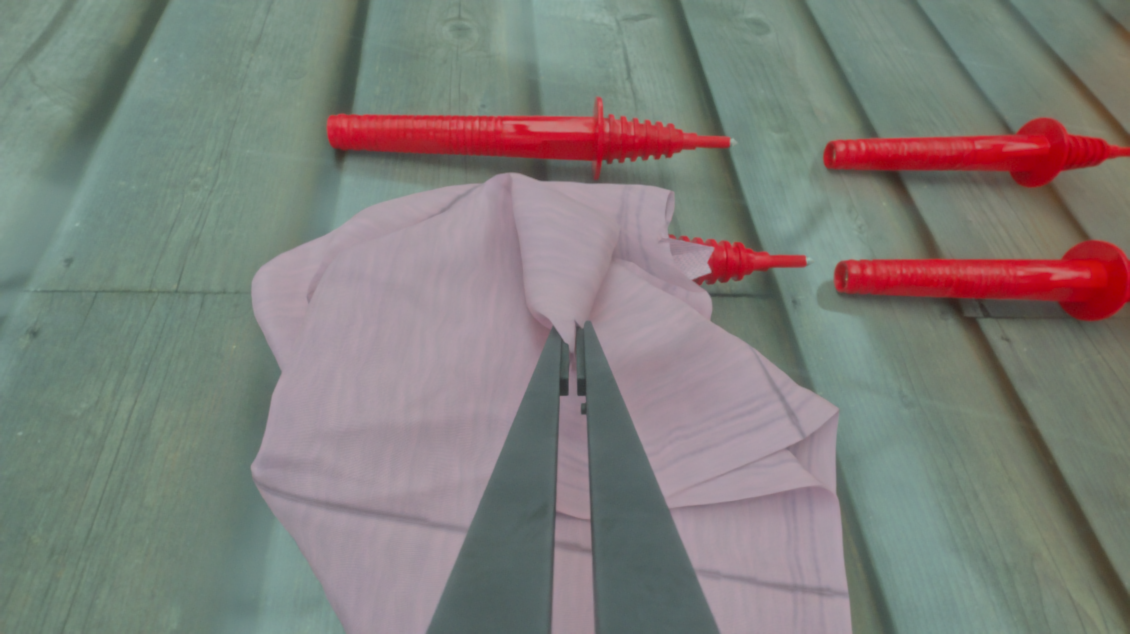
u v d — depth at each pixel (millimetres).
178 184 231
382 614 145
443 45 307
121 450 175
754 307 243
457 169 259
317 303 169
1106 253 249
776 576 181
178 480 173
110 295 201
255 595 160
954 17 417
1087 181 330
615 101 304
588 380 129
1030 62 397
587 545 165
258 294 200
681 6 366
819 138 313
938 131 335
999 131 344
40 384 182
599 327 176
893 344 243
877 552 194
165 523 166
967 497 210
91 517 164
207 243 219
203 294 207
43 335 190
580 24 338
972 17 421
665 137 254
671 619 71
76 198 220
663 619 71
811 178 294
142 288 205
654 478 97
